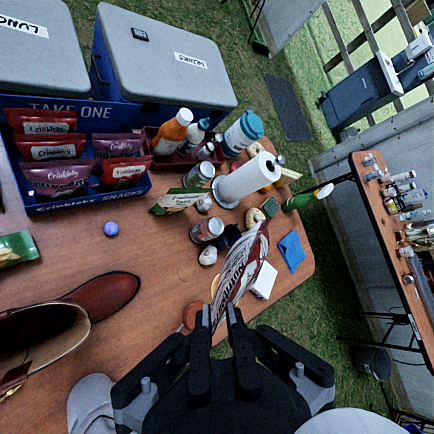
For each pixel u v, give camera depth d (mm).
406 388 2550
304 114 3068
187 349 166
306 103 3195
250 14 2901
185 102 964
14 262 456
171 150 725
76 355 512
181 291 690
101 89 987
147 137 750
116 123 634
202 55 1081
